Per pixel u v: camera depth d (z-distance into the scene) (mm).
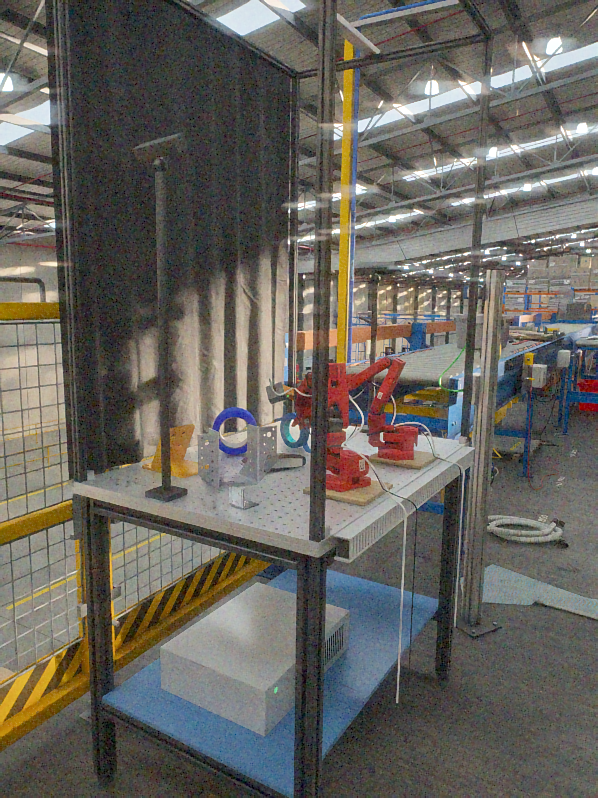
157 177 1098
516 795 1381
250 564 2337
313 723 1046
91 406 1313
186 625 2080
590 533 2979
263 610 1528
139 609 1821
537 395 5393
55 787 1383
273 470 1381
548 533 2865
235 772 1157
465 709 1671
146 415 1487
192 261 1576
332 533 1019
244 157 1717
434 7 2323
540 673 1840
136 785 1392
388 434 1486
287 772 1139
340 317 2688
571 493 3610
